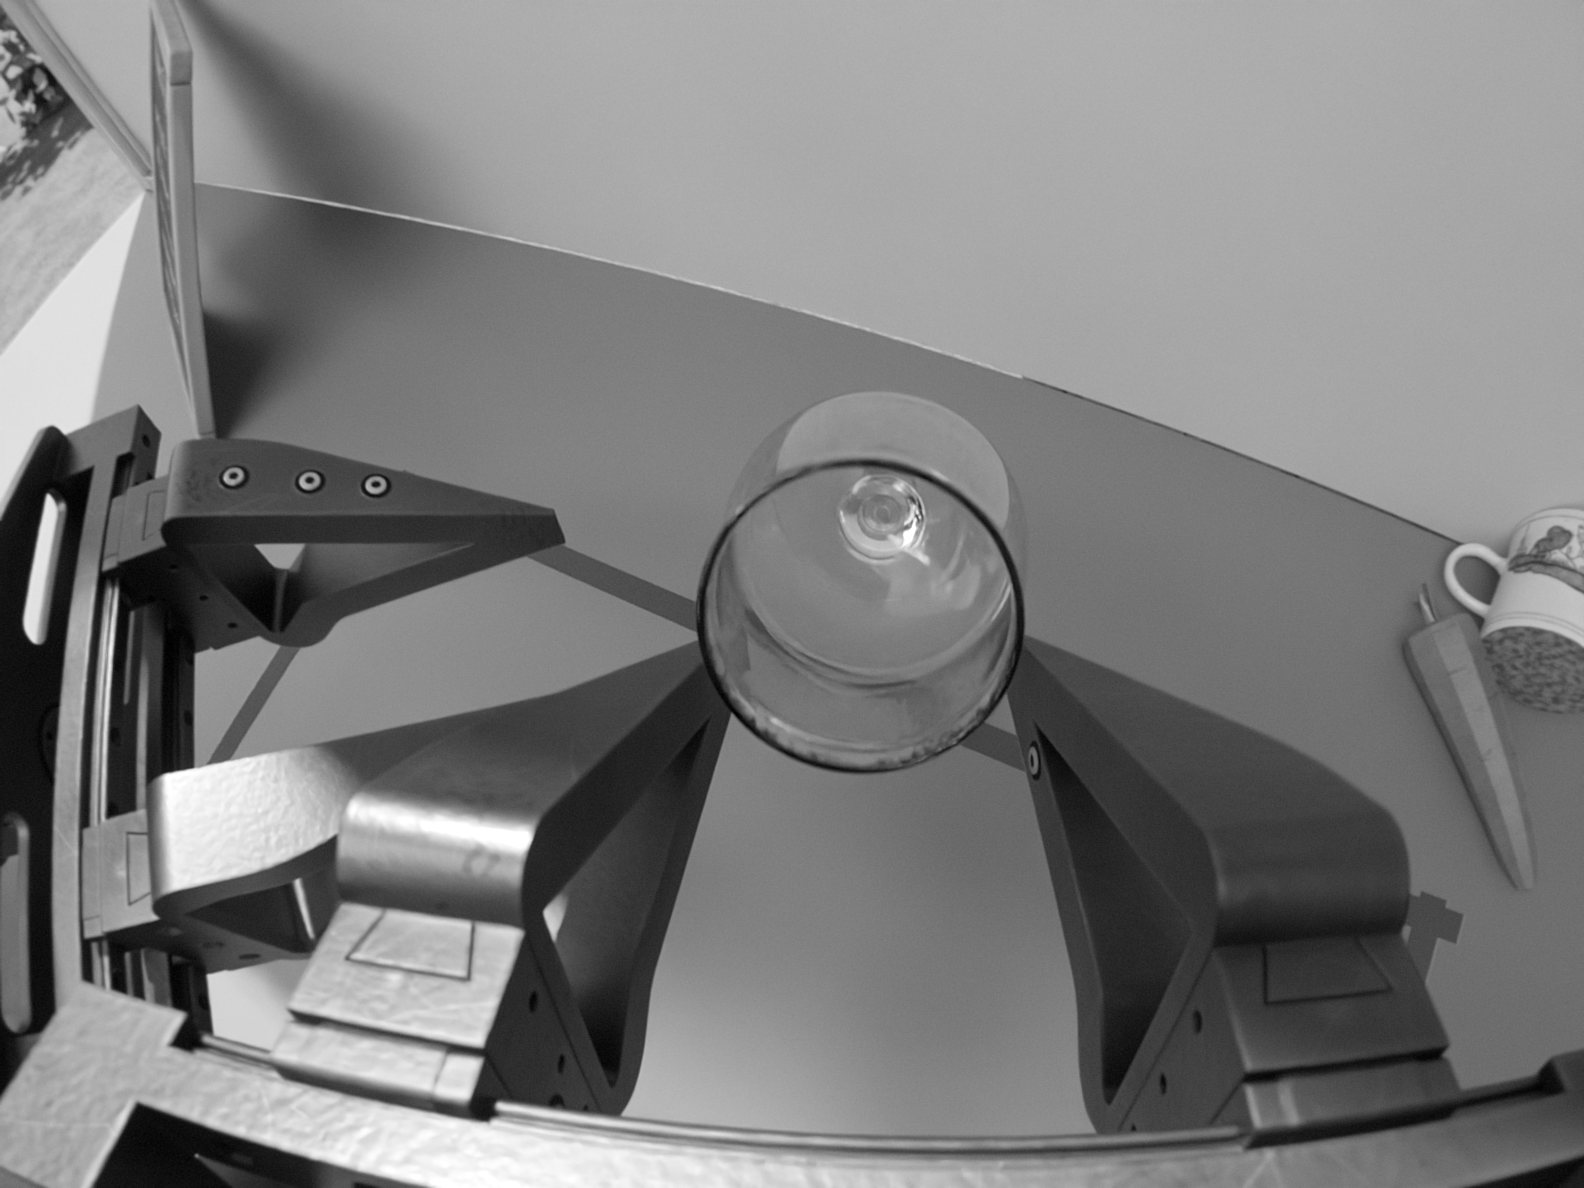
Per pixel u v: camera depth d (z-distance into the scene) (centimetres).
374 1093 6.0
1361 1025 5.8
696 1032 31.4
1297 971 6.4
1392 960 6.3
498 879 7.2
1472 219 22.7
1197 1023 6.9
